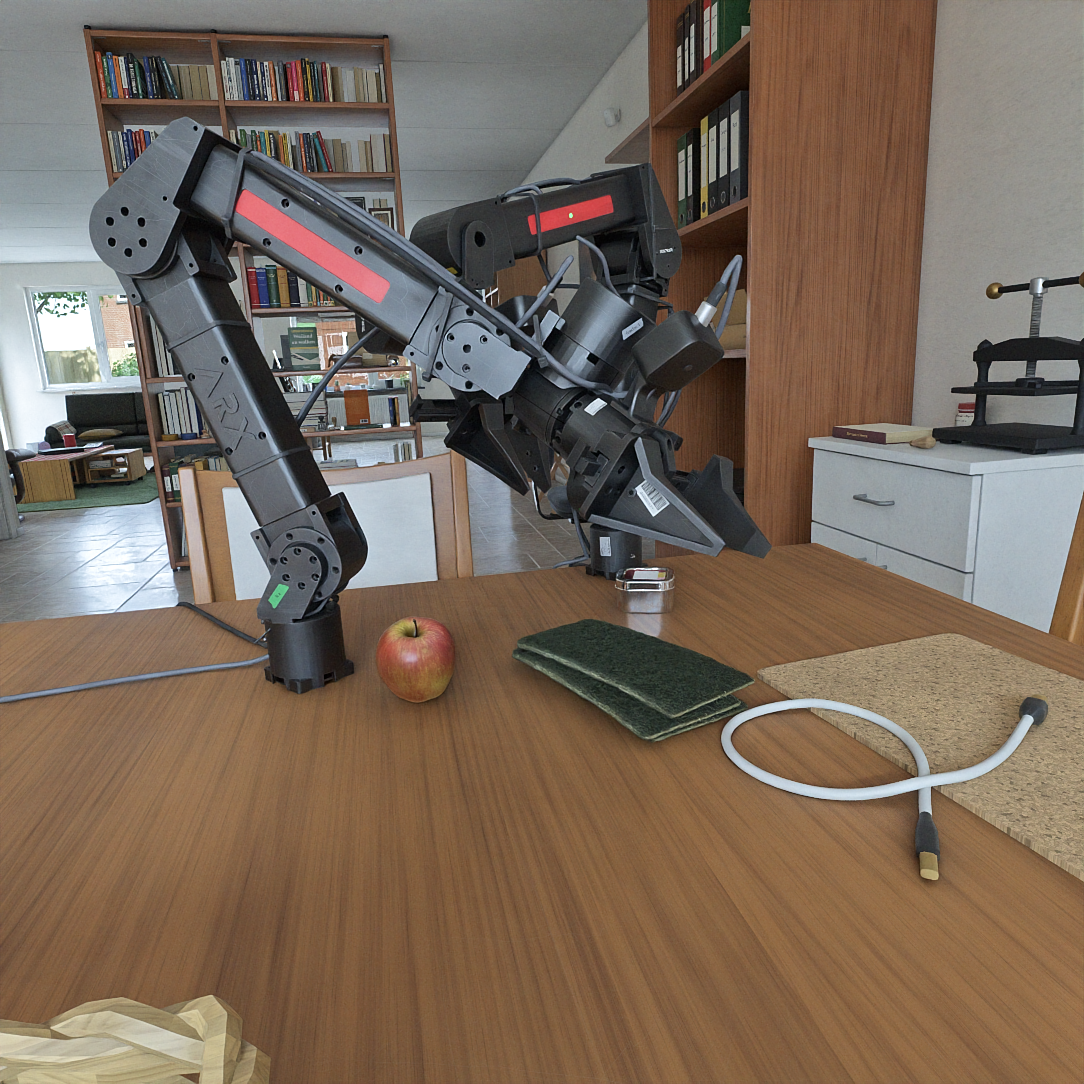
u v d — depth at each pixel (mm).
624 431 516
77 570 4342
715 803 439
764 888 367
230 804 462
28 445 10596
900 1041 283
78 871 405
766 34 1882
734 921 347
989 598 1450
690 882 374
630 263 833
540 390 553
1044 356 1479
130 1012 216
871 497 1686
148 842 427
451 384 553
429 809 446
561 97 4894
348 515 636
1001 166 1805
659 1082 271
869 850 391
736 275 499
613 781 467
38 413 10752
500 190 7410
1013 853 384
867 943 330
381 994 315
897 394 2162
